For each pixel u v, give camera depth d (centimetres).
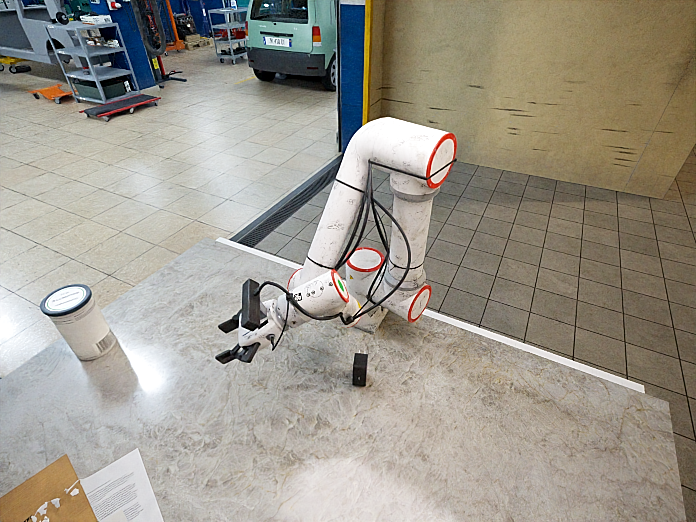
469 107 375.4
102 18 523.0
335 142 455.8
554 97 338.5
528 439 93.8
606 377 107.9
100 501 83.5
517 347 116.1
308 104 574.2
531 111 352.7
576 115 338.4
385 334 119.9
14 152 434.3
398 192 84.6
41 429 96.8
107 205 341.5
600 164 350.6
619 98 318.3
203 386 105.8
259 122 512.4
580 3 297.6
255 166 404.4
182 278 141.6
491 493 84.5
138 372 109.6
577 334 222.4
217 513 81.8
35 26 593.8
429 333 120.2
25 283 260.2
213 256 151.9
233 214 328.7
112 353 114.9
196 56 852.5
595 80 319.0
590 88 323.4
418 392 103.9
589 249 286.5
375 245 292.1
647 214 324.3
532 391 104.1
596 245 290.4
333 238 91.4
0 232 308.5
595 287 253.7
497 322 229.9
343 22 353.1
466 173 388.3
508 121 366.2
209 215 327.6
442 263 274.4
